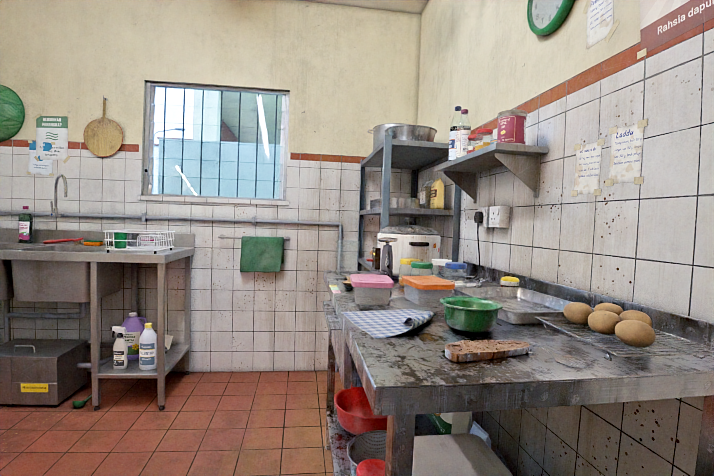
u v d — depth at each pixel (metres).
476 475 0.870
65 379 2.171
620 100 1.000
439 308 1.088
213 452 1.787
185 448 1.805
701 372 0.633
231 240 2.726
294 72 2.733
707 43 0.766
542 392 0.590
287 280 2.795
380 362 0.647
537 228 1.361
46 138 2.518
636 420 0.917
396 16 2.818
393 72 2.834
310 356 2.844
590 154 1.108
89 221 2.584
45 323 2.571
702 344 0.752
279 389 2.510
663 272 0.865
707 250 0.765
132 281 2.587
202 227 2.694
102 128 2.550
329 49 2.760
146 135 2.647
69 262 2.067
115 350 2.170
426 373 0.605
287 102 2.773
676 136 0.839
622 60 0.993
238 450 1.814
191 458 1.731
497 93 1.672
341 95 2.788
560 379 0.594
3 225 2.504
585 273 1.118
